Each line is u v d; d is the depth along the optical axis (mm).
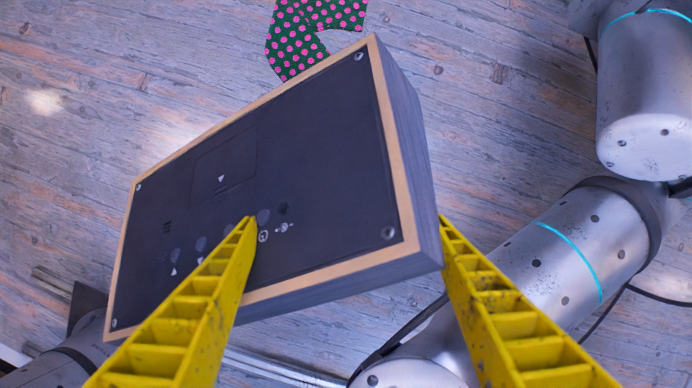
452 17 533
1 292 516
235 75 524
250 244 140
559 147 542
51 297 520
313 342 534
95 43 516
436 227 135
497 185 539
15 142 513
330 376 533
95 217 521
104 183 520
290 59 519
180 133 523
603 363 551
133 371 83
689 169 269
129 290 187
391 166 130
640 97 259
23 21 509
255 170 170
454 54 534
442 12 532
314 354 535
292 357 534
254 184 166
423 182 142
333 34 528
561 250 316
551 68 539
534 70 538
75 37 514
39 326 519
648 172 295
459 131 536
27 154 514
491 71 536
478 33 535
